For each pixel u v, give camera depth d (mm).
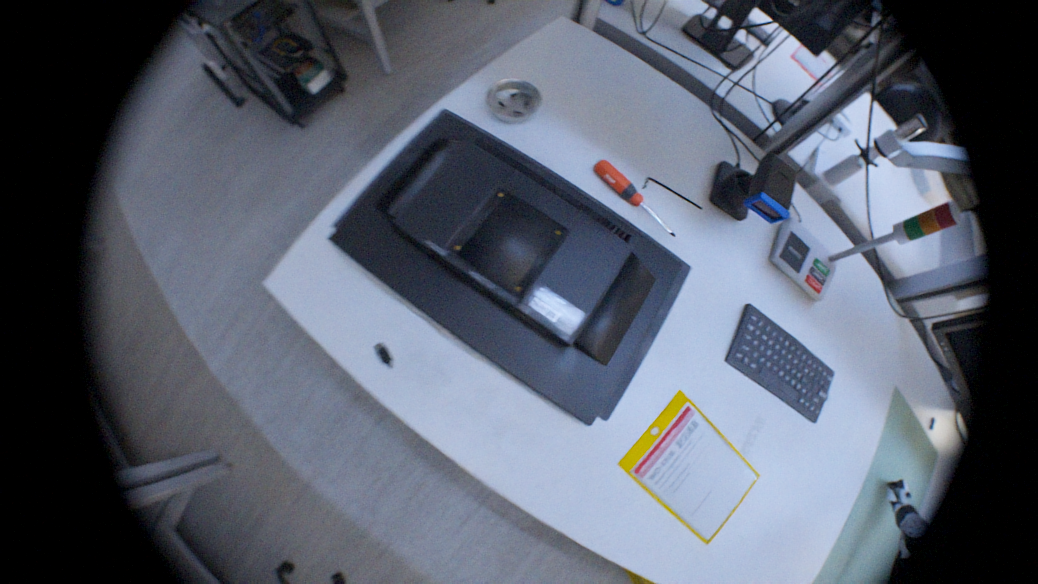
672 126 586
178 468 763
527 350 428
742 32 728
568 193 457
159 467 682
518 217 432
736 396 484
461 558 1074
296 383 1144
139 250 1135
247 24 822
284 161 1335
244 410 1085
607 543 415
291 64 1087
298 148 1357
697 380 482
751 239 551
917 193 720
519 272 417
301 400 1133
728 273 529
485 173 439
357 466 1109
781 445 474
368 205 446
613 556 411
